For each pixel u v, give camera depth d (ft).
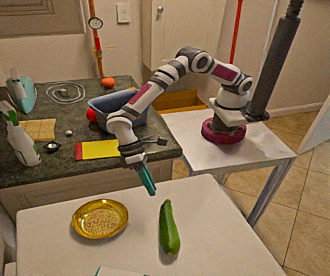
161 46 5.712
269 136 4.076
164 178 3.904
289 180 6.934
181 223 2.881
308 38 7.302
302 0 2.507
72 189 3.514
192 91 7.299
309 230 5.832
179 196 3.154
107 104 3.732
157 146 3.551
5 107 2.689
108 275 2.233
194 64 2.565
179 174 6.987
